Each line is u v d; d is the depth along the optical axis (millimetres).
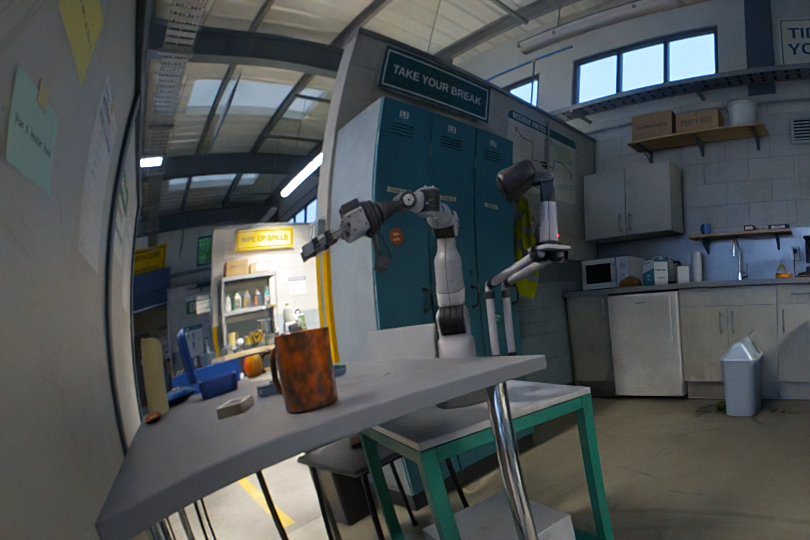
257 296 2669
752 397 2720
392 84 1348
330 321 1310
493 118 2211
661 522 1461
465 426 701
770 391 3150
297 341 303
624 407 3071
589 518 1480
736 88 3257
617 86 3460
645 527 1425
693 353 3136
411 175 1322
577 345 3319
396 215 1284
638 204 3262
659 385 3200
